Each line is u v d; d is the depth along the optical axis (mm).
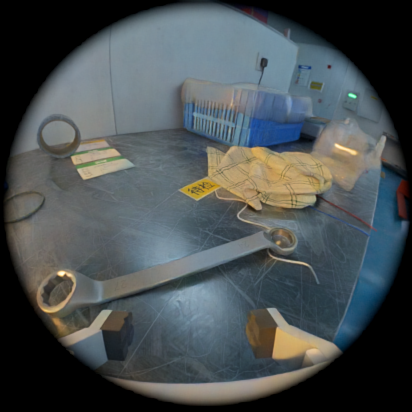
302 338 64
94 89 457
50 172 317
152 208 258
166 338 126
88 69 418
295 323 143
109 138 522
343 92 4244
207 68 664
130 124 582
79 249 183
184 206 270
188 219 246
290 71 1041
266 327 74
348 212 304
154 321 135
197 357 117
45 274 151
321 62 4324
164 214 250
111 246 193
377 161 716
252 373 110
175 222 238
